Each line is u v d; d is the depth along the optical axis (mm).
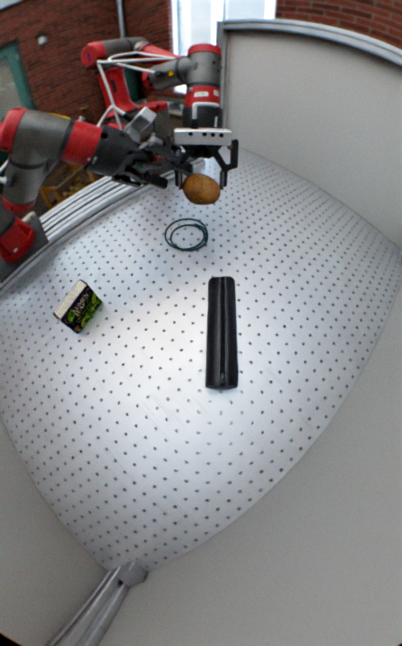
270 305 430
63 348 380
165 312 421
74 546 177
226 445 313
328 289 450
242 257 484
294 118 514
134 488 270
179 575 150
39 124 146
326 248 507
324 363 375
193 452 306
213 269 467
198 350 387
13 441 276
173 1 652
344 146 467
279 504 216
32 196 234
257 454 304
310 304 432
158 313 419
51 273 464
